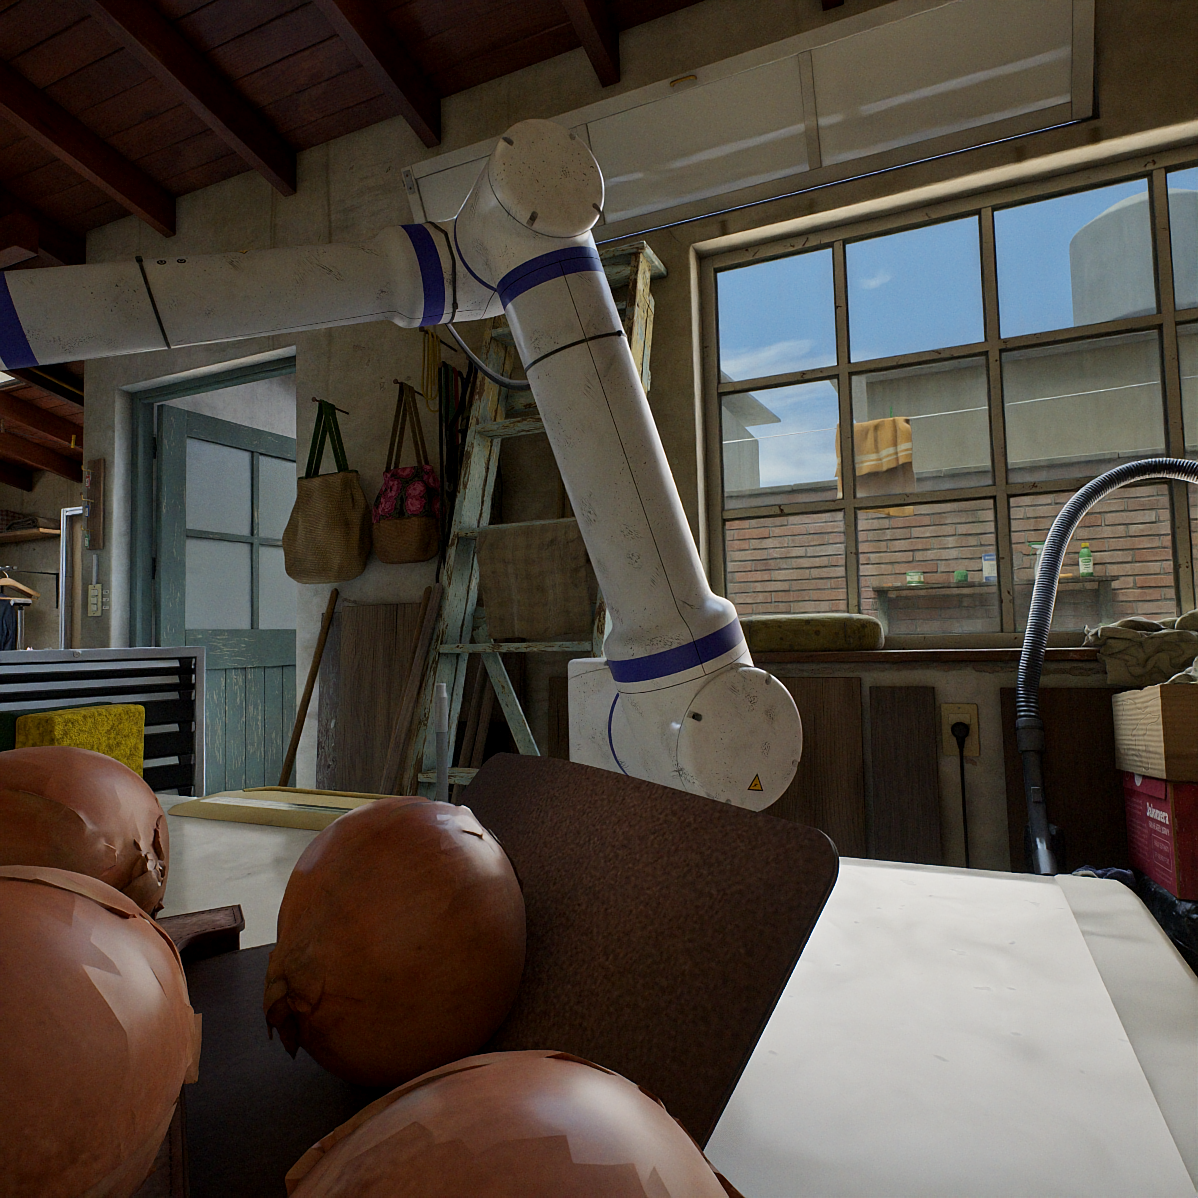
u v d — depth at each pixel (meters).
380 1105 0.094
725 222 2.022
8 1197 0.099
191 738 2.435
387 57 2.194
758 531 5.129
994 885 0.386
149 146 2.694
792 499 5.047
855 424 3.187
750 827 0.206
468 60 2.295
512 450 2.263
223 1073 0.217
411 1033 0.188
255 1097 0.205
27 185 2.919
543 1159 0.080
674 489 0.842
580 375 0.792
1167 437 1.700
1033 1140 0.192
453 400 2.202
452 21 2.179
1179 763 1.186
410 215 2.457
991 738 1.716
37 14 2.247
